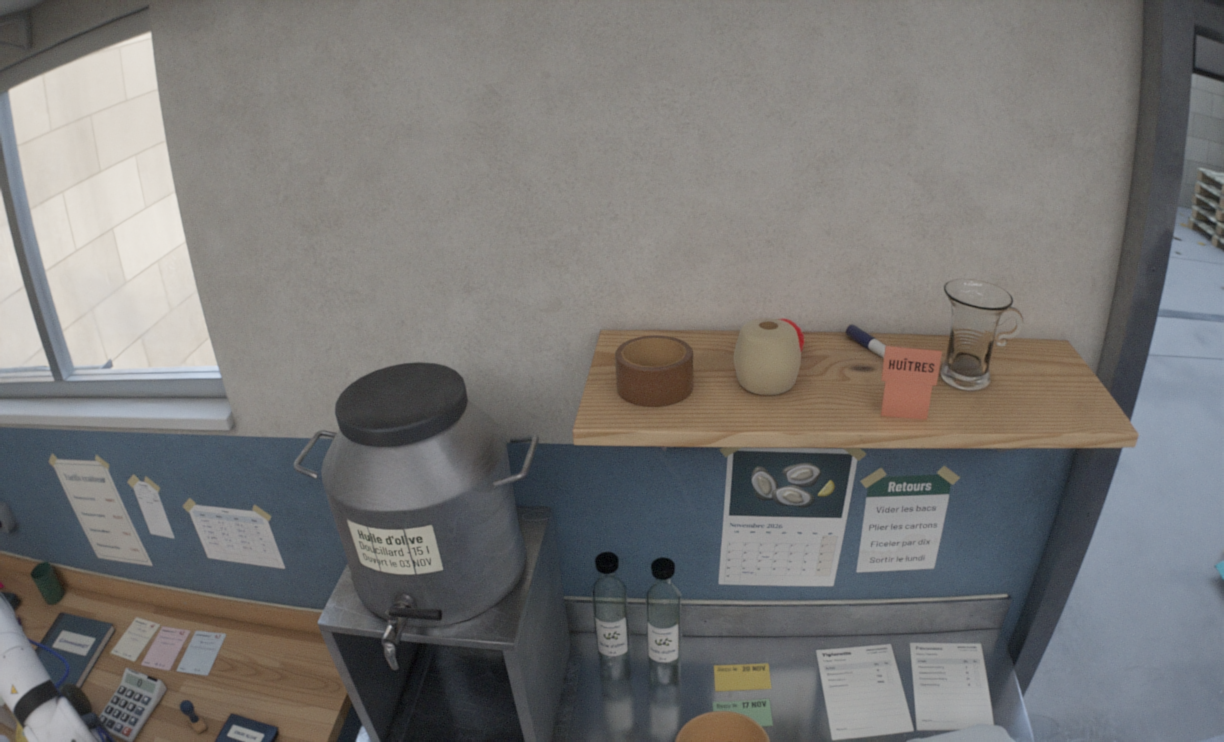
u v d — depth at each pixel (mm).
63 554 1615
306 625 1554
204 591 1579
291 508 1400
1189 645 2196
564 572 1401
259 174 1058
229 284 1161
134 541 1529
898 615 1364
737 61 923
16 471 1483
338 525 1002
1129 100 856
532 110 984
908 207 996
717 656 1387
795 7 875
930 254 1027
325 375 1234
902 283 1055
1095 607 2458
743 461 1237
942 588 1342
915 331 1090
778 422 904
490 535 1021
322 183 1060
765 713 1262
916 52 883
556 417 1230
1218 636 2193
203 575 1549
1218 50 725
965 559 1302
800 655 1372
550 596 1241
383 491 933
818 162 981
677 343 980
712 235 1052
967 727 1176
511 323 1153
